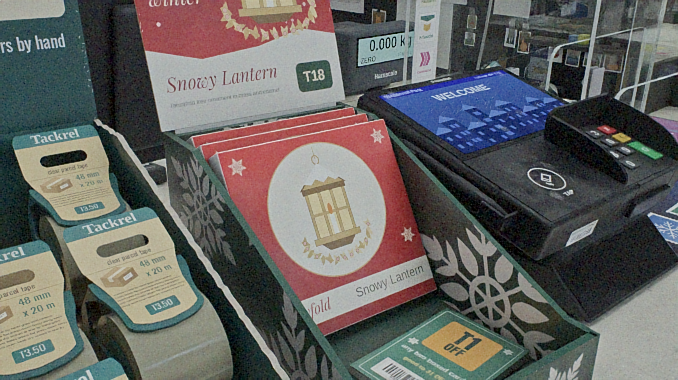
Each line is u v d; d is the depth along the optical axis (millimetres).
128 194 448
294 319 371
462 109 582
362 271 472
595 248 524
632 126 594
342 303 458
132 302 339
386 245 488
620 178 517
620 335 474
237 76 506
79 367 308
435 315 474
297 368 382
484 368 419
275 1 523
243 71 509
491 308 463
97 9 823
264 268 389
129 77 867
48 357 303
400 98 579
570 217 465
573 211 470
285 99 531
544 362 372
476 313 477
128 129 906
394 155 510
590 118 598
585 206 480
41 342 309
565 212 467
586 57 1615
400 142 510
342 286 461
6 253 346
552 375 378
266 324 404
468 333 454
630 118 595
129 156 428
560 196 484
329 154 478
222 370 347
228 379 353
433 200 488
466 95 610
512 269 438
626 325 486
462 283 482
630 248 544
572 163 532
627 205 528
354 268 469
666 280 547
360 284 469
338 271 462
